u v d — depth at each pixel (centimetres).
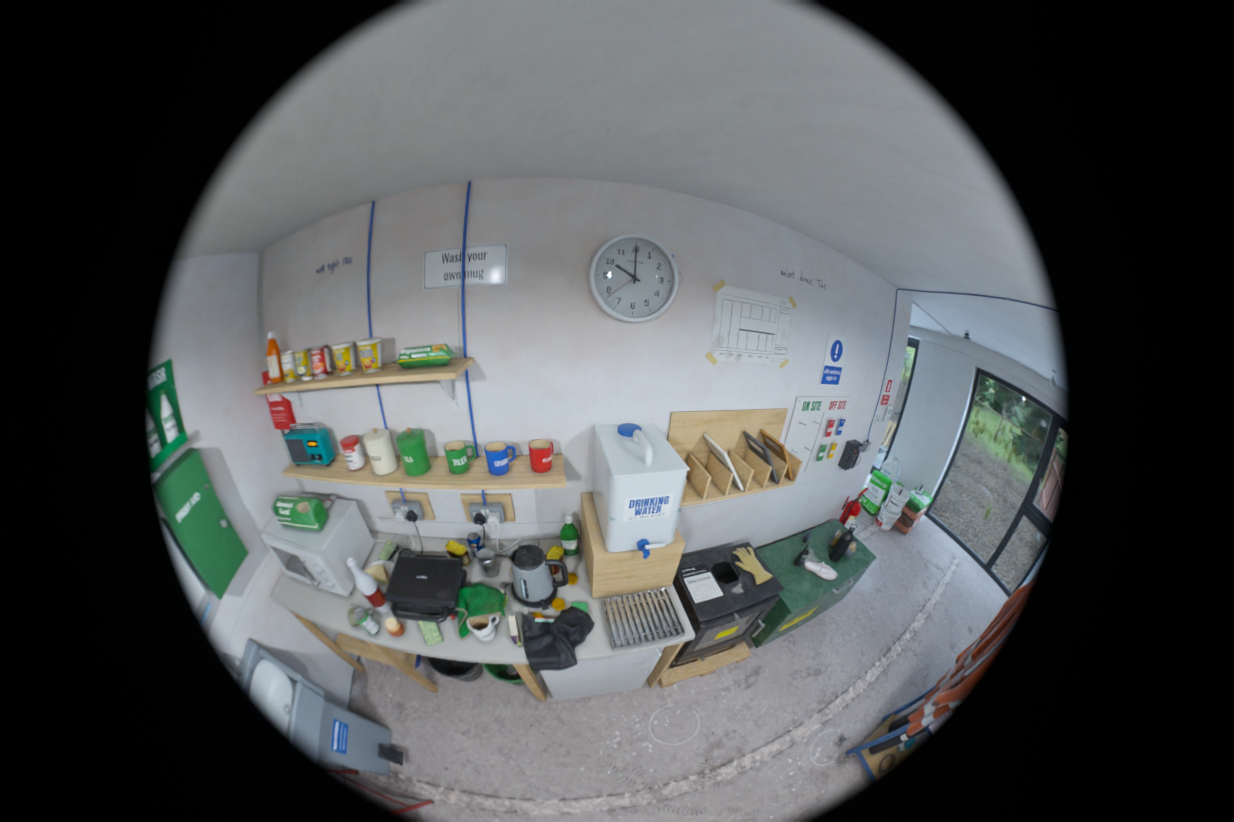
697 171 62.5
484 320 87.3
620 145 52.4
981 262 25.0
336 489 96.0
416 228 70.0
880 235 60.0
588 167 66.4
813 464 144.3
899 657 73.6
